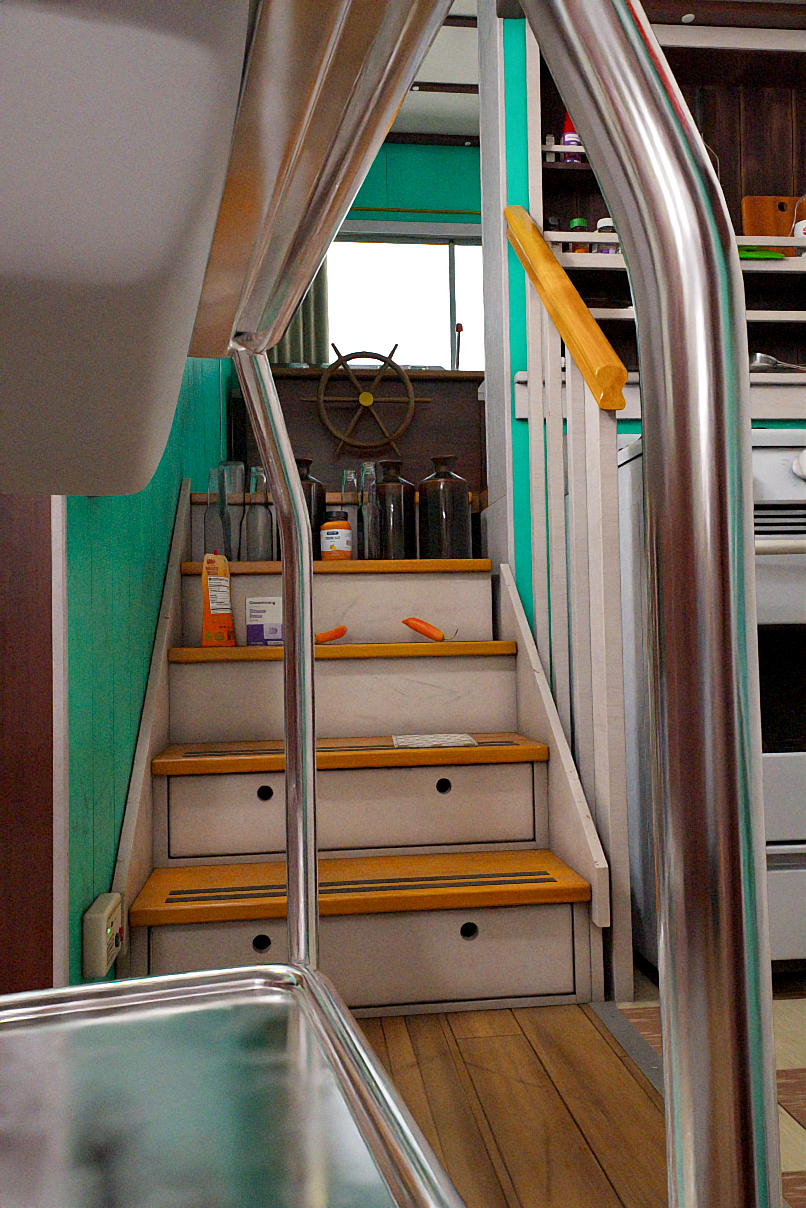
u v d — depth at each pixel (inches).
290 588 22.90
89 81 7.88
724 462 6.65
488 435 92.77
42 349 9.60
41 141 7.85
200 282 11.16
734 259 6.81
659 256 6.80
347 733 77.14
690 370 6.68
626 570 66.64
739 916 6.54
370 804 67.99
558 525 73.05
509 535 84.63
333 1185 14.25
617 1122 45.67
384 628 86.96
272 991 22.01
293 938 22.66
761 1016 6.58
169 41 8.04
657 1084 49.19
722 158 94.33
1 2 7.65
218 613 78.76
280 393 160.64
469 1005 59.26
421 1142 14.61
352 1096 16.63
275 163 12.94
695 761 6.61
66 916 44.91
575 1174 41.44
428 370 161.92
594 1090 48.83
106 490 18.44
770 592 60.94
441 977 59.04
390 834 68.08
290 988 21.95
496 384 88.82
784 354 94.35
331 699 77.08
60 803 44.95
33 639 45.14
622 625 67.63
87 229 8.11
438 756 67.90
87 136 7.94
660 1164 42.11
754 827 6.63
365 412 160.94
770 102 95.06
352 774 67.91
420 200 181.62
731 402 6.69
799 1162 42.22
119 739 59.03
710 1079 6.53
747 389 6.81
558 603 72.84
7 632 45.02
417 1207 13.21
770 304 94.36
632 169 6.89
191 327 12.82
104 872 54.10
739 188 94.44
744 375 6.77
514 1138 44.40
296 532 22.88
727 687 6.59
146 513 71.30
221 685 76.08
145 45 7.98
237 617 85.43
